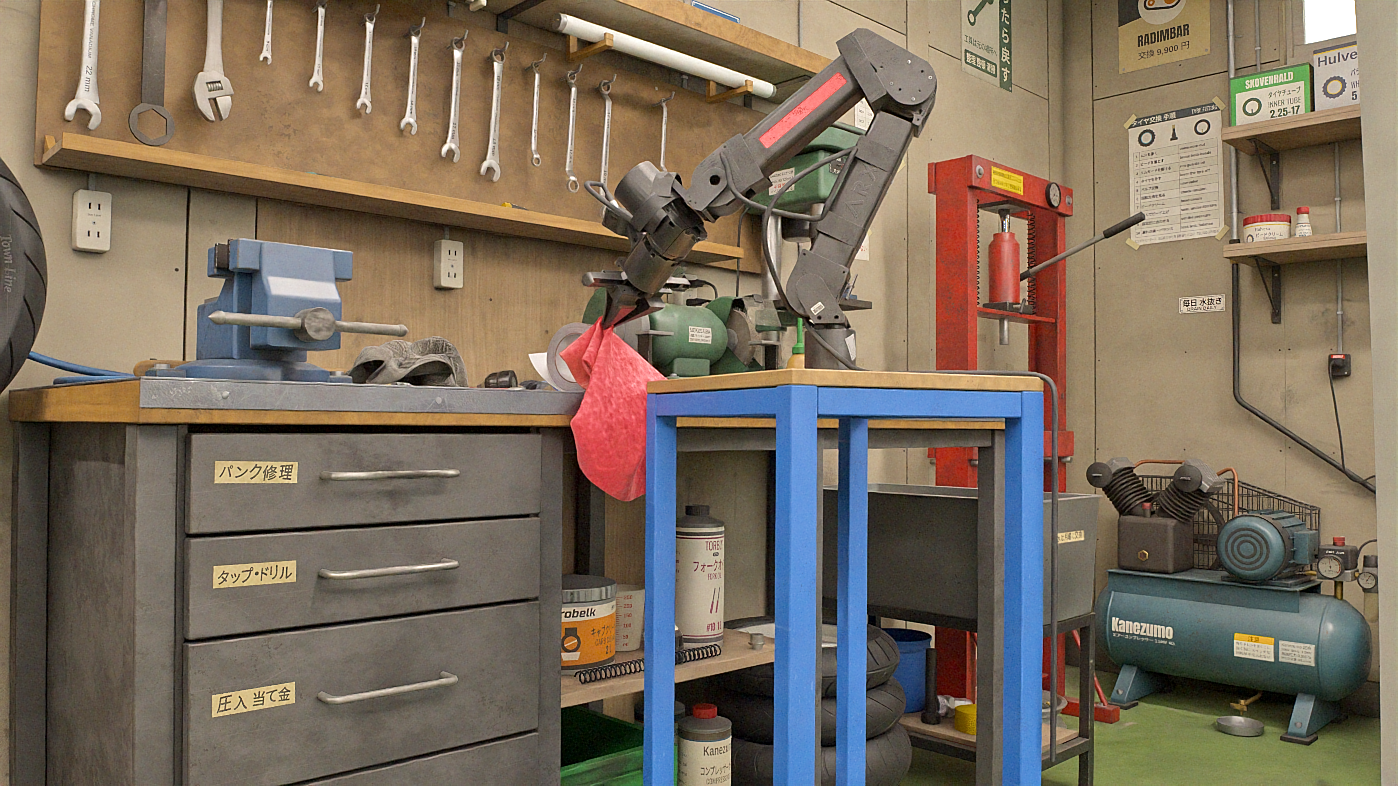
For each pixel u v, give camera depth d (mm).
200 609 1024
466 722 1229
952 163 2689
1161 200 3344
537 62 2005
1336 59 2791
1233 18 3159
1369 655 2676
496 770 1256
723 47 2186
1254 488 3120
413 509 1186
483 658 1246
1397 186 96
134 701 996
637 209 1276
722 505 2427
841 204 1223
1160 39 3354
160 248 1596
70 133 1383
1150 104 3378
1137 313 3397
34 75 1478
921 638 2550
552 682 1335
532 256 2073
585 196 2136
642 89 2246
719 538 1648
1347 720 2843
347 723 1127
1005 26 3337
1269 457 3091
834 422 1693
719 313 2191
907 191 2950
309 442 1104
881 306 2858
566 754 1788
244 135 1664
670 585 1325
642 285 1313
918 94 1193
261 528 1068
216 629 1034
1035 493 1136
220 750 1034
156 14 1538
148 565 1007
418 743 1185
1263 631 2748
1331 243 2765
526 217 1891
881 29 2879
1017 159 3376
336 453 1124
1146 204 3379
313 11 1740
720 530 1651
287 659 1083
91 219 1504
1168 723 2830
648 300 1353
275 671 1074
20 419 1383
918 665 2445
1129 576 3052
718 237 2398
